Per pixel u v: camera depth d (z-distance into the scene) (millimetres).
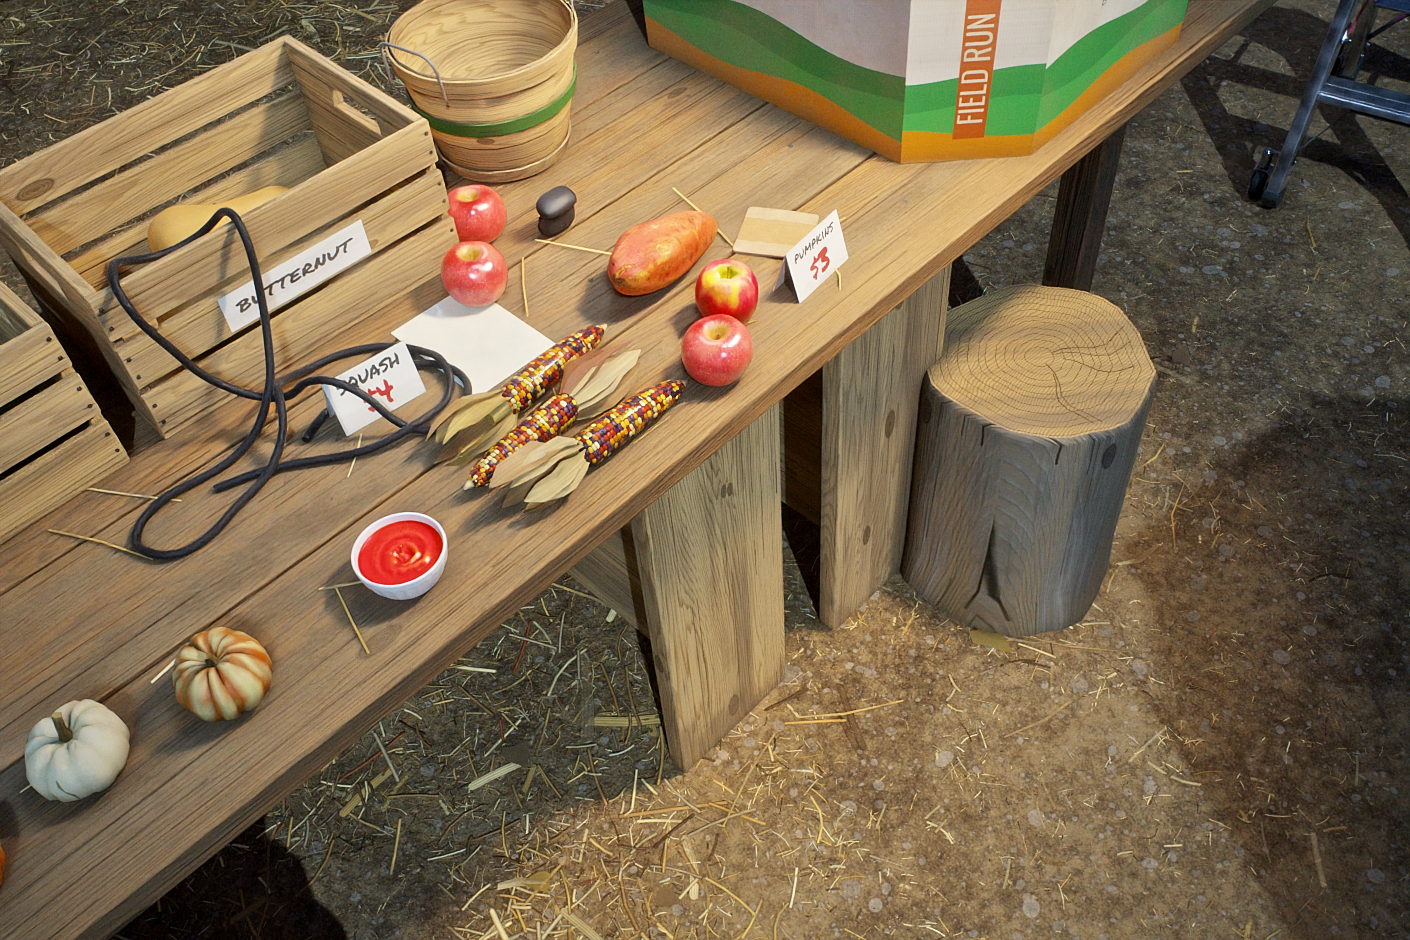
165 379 1544
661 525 1665
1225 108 3360
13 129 3662
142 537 1392
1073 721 2173
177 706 1241
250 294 1465
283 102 1715
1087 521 2077
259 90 1680
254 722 1224
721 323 1467
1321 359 2716
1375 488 2472
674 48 1976
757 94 1898
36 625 1319
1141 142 3282
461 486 1413
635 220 1719
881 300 1585
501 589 1313
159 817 1162
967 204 1698
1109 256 2986
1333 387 2659
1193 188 3140
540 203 1663
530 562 1335
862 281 1605
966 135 1732
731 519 1801
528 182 1793
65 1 4174
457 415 1420
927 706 2210
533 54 1849
